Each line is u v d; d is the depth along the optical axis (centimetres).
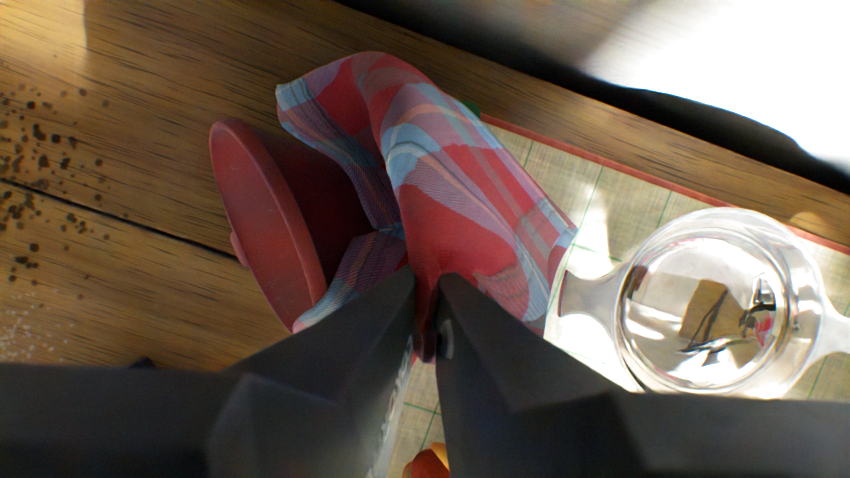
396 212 24.7
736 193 32.4
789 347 29.6
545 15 25.8
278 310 28.5
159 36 30.0
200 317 32.0
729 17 20.1
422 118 16.7
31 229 31.0
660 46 24.7
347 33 30.4
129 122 30.5
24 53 29.8
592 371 5.9
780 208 32.6
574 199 31.9
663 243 31.0
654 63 27.0
